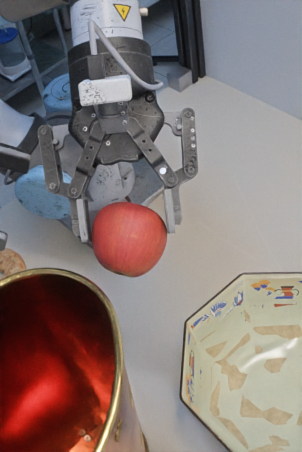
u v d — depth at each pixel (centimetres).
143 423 63.1
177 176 43.7
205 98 102.5
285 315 65.1
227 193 85.7
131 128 42.4
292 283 61.7
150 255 43.2
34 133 63.8
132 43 41.2
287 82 91.2
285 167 87.7
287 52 86.5
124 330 72.1
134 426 43.5
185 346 56.9
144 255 42.9
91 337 46.7
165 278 76.7
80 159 42.7
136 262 42.9
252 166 88.8
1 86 219.5
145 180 88.2
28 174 64.5
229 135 94.6
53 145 43.3
